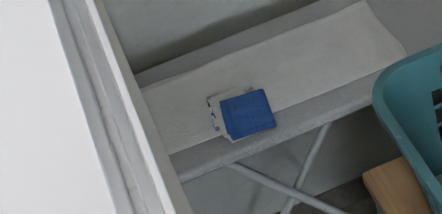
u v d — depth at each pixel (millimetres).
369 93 2021
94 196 1434
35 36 1218
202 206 2696
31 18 1199
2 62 1224
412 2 2198
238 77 2118
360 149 2801
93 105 707
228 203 2730
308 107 2023
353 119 2708
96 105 708
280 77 2096
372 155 2838
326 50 2131
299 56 2132
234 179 2677
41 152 1342
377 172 1844
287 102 2040
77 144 1358
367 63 2081
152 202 633
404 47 2100
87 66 749
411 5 2191
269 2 2329
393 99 1655
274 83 2086
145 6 2198
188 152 1990
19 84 1255
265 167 2694
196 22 2283
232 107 2032
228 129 2000
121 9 2178
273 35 2199
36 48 1230
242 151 1974
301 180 2404
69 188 1405
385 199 1796
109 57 742
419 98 1698
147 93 2129
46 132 1323
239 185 2700
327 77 2072
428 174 1476
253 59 2149
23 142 1319
